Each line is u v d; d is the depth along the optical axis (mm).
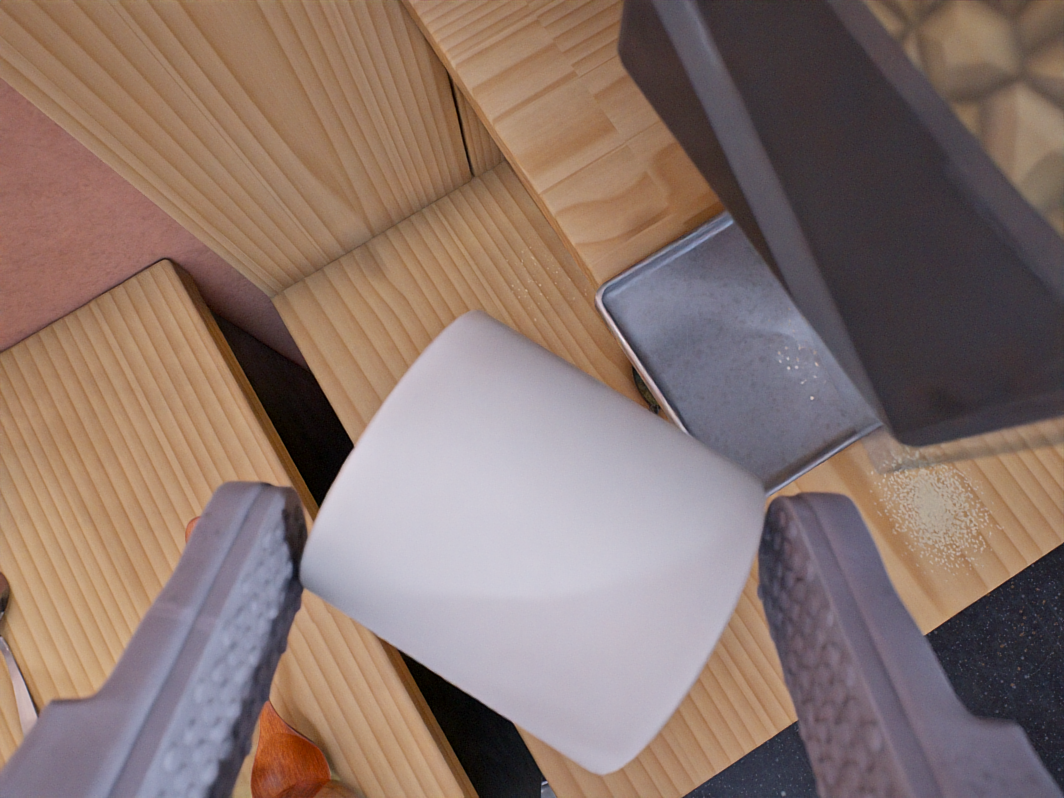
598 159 355
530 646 107
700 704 542
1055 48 54
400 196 580
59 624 470
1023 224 64
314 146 466
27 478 488
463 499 107
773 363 330
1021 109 59
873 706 84
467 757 556
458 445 108
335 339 602
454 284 608
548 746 540
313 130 452
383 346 600
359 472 108
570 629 106
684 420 326
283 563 117
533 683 110
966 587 550
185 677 87
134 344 503
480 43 368
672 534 108
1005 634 1295
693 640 104
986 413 83
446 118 521
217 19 344
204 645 90
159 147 395
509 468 108
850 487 567
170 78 359
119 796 75
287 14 364
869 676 87
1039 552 553
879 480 567
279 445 507
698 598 105
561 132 358
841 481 568
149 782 77
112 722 81
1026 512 559
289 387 711
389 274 611
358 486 108
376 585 112
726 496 116
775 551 119
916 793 76
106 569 476
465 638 110
